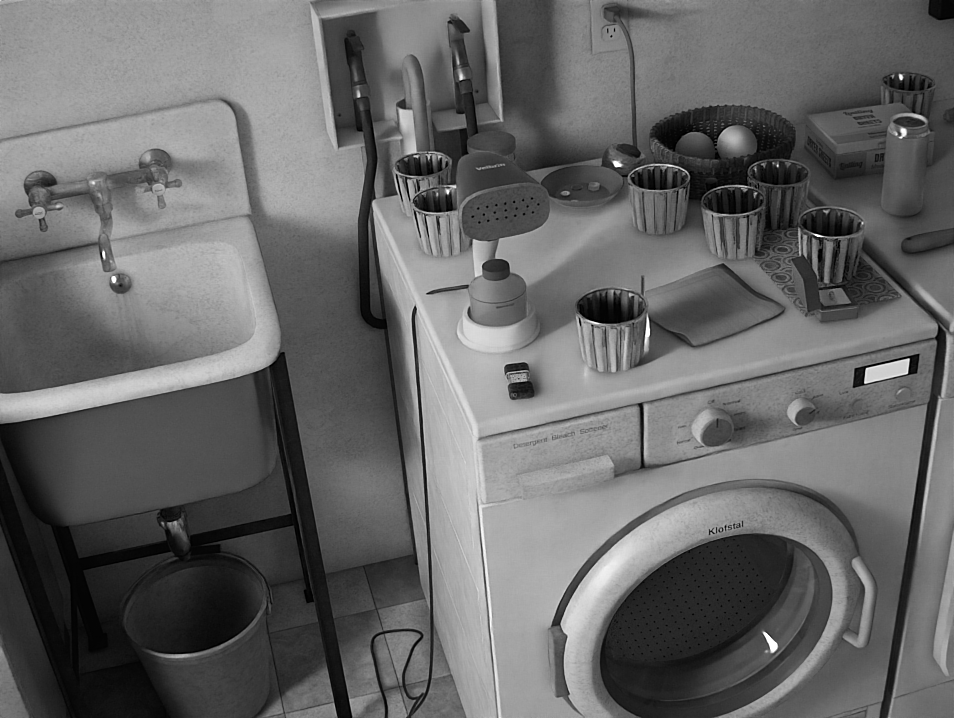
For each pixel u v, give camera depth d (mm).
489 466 1802
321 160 2409
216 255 2344
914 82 2439
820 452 1953
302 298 2544
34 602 2199
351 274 2544
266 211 2433
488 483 1817
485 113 2382
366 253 2401
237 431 2103
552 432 1800
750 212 2013
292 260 2498
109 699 2631
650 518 1945
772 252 2075
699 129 2369
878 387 1909
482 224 1749
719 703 2150
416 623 2757
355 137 2338
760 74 2543
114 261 2148
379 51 2324
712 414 1836
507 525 1871
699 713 2141
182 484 2128
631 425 1828
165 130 2277
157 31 2213
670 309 1952
